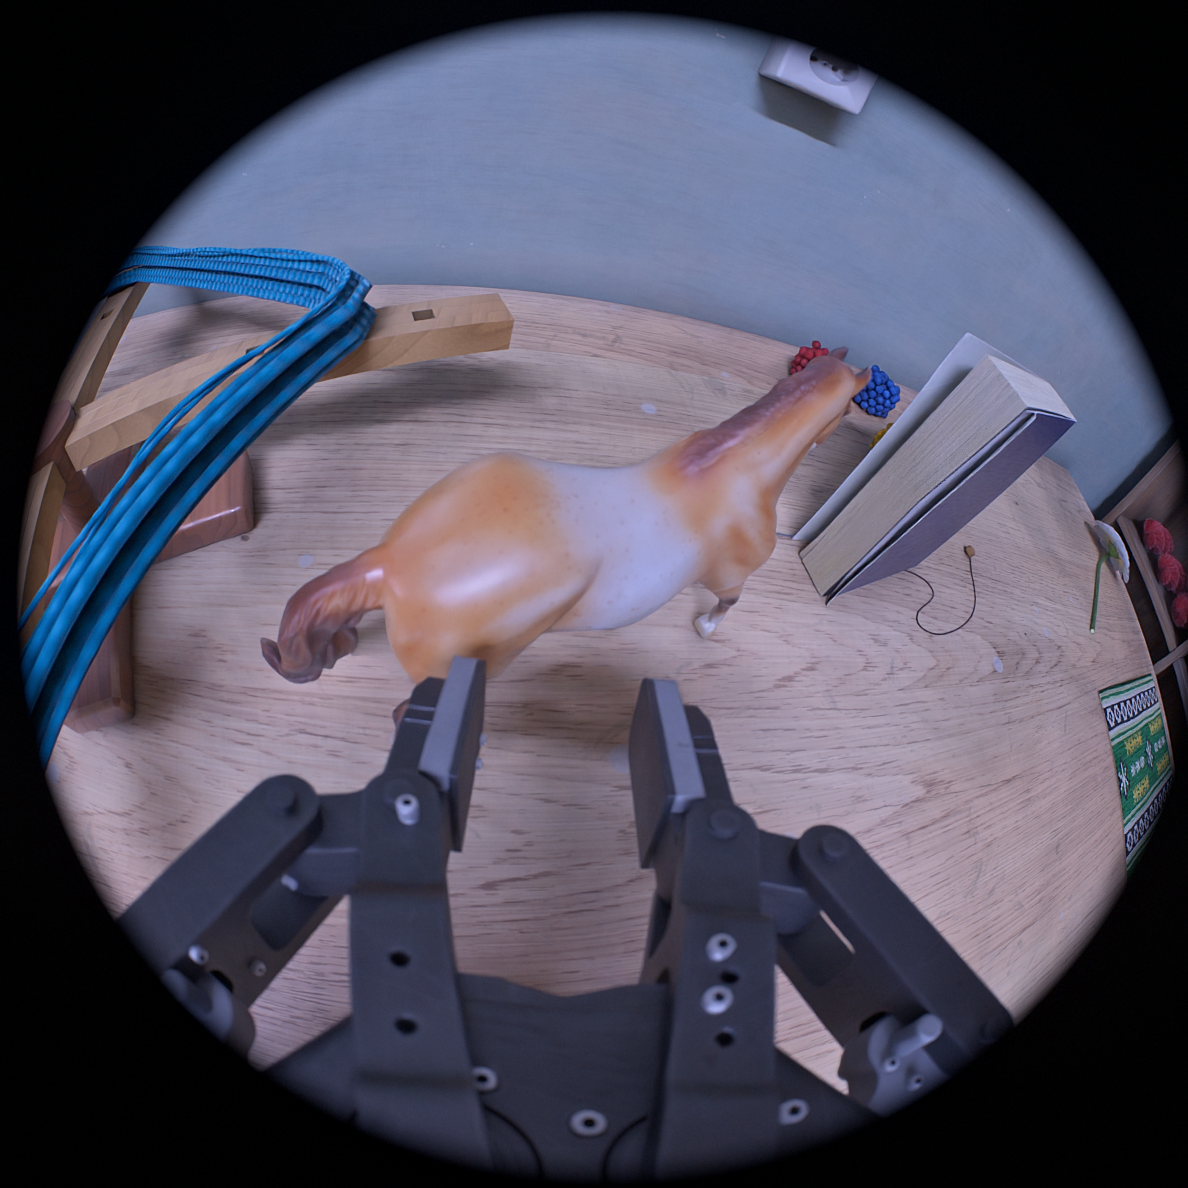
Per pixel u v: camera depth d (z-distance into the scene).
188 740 0.179
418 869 0.063
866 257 0.380
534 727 0.231
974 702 0.307
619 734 0.240
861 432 0.428
